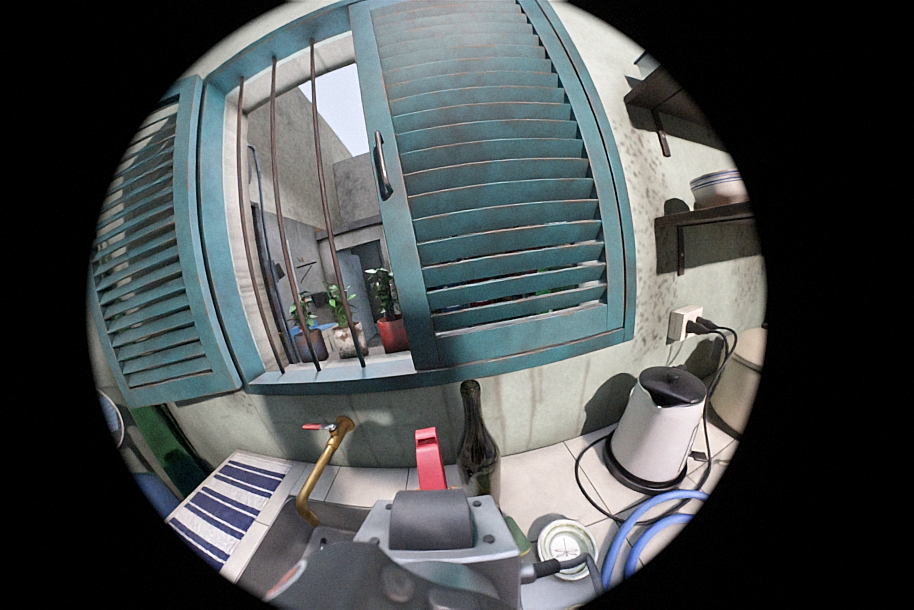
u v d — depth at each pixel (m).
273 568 0.187
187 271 0.289
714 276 0.269
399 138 0.274
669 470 0.166
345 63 0.370
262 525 0.238
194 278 0.297
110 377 0.446
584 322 0.318
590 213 0.291
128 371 0.238
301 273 2.710
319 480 0.377
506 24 0.195
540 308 0.335
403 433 0.388
